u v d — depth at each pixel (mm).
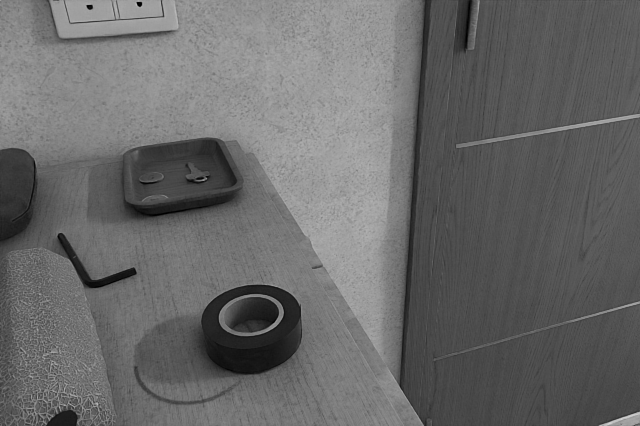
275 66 639
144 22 565
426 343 954
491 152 807
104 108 598
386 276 854
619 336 1151
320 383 313
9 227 446
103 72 581
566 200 907
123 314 372
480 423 1133
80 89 582
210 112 639
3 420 227
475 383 1062
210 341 319
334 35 645
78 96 584
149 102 611
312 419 291
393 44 676
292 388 310
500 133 796
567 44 762
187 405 301
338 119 698
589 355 1148
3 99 562
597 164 892
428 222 809
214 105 637
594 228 964
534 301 1004
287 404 300
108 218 494
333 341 343
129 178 526
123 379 320
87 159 618
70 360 255
